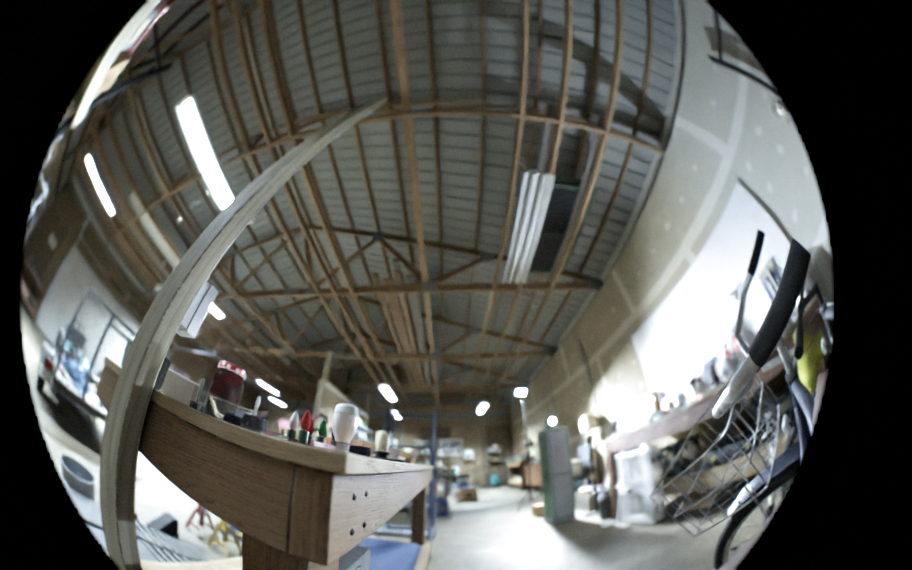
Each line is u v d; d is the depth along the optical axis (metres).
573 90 1.800
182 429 0.167
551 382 5.305
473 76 2.115
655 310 2.145
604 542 0.903
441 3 1.410
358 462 0.187
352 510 0.178
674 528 0.527
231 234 0.379
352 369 10.739
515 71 1.899
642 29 0.712
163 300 0.246
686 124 1.074
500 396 9.422
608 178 2.408
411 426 8.892
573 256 3.556
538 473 4.380
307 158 0.640
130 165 2.005
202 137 1.173
